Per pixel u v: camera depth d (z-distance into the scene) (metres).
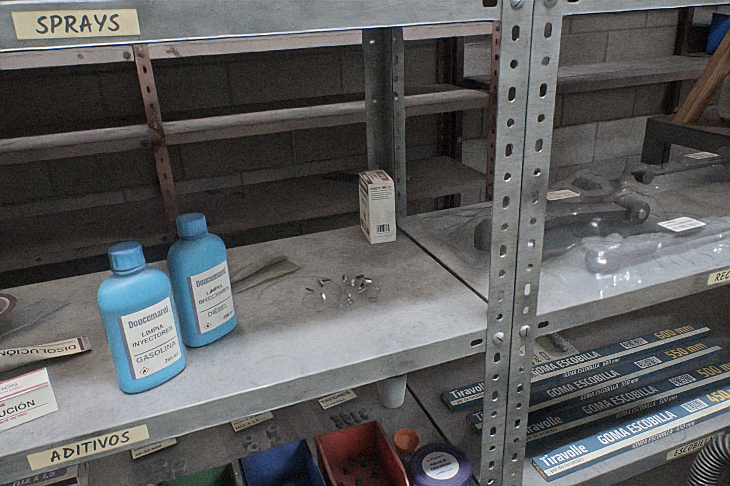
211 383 0.626
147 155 2.024
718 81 1.526
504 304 0.699
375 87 0.957
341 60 2.151
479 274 0.838
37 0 0.425
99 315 0.775
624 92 2.690
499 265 0.674
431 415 1.047
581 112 2.641
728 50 1.500
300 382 0.633
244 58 2.027
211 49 1.607
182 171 2.090
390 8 0.520
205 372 0.645
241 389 0.613
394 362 0.672
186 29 0.466
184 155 2.069
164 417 0.587
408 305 0.764
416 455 0.875
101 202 2.024
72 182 1.967
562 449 0.938
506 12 0.561
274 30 0.491
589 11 0.597
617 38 2.567
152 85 1.583
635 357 1.185
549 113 0.622
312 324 0.730
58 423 0.576
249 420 1.040
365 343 0.684
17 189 1.914
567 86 2.062
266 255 0.932
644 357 1.184
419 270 0.858
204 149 2.086
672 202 1.078
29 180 1.917
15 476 0.552
